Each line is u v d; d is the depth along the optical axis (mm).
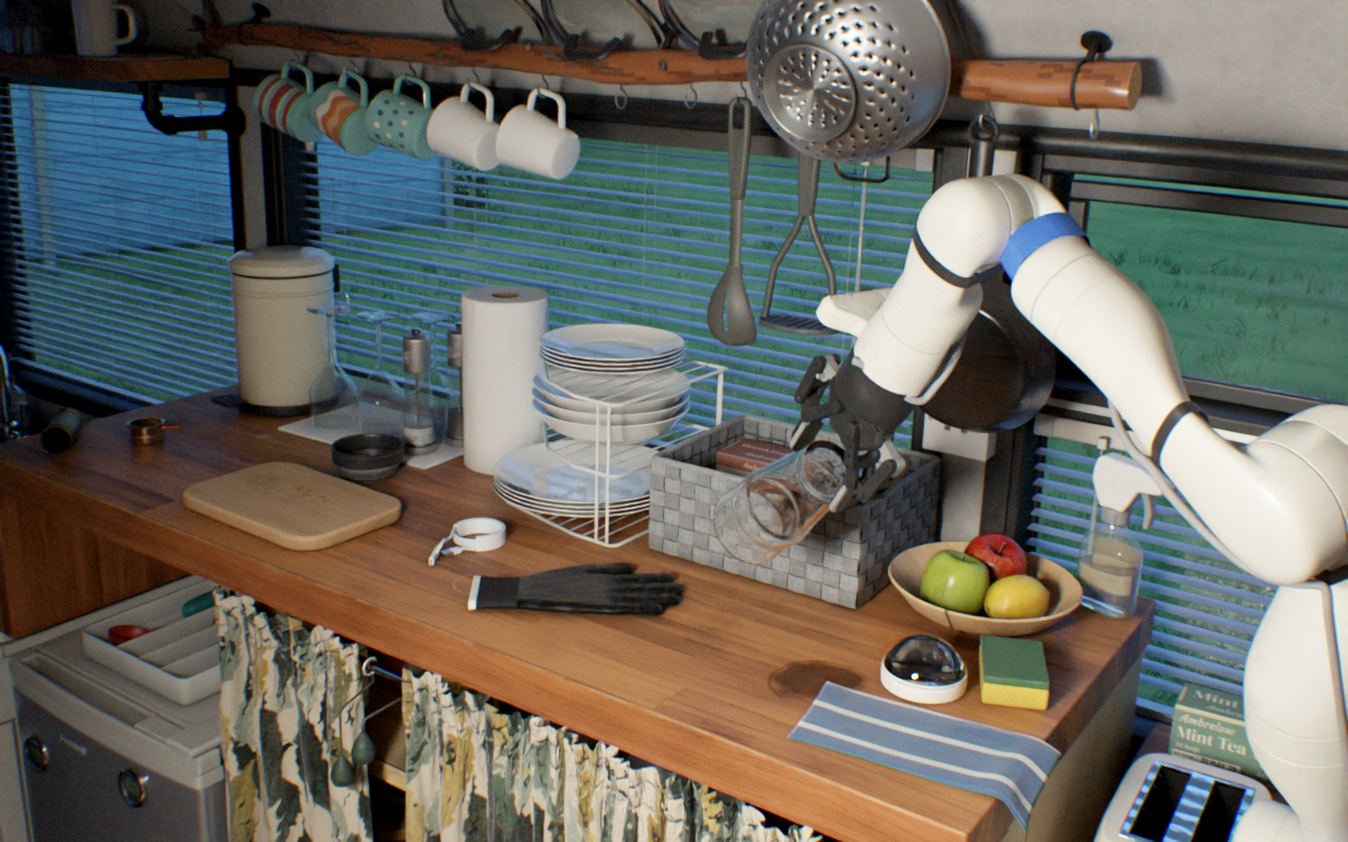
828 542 1530
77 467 1923
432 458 1990
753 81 1411
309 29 1996
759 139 1790
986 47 1456
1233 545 858
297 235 2400
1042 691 1317
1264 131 1396
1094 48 1364
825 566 1541
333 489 1807
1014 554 1529
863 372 1126
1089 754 1467
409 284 2251
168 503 1797
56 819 2025
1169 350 909
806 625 1491
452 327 2215
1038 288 961
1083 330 933
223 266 2557
